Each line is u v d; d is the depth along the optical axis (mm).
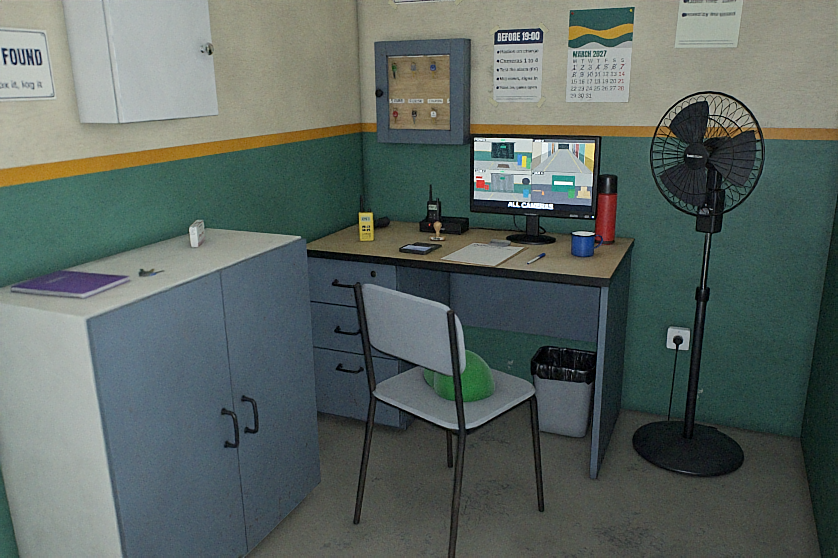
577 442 2706
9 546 1703
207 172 2222
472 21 2805
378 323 2022
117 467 1501
